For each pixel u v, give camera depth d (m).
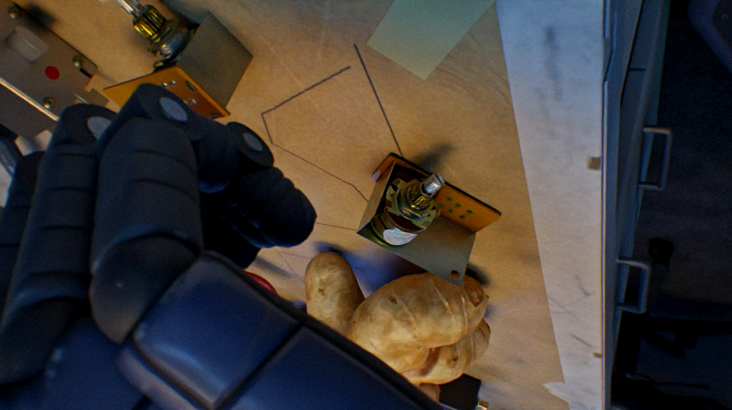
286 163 0.285
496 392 0.480
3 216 0.123
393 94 0.212
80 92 0.268
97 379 0.083
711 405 1.474
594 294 0.285
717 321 1.736
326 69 0.214
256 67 0.229
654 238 1.652
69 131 0.116
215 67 0.211
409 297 0.291
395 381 0.091
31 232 0.101
